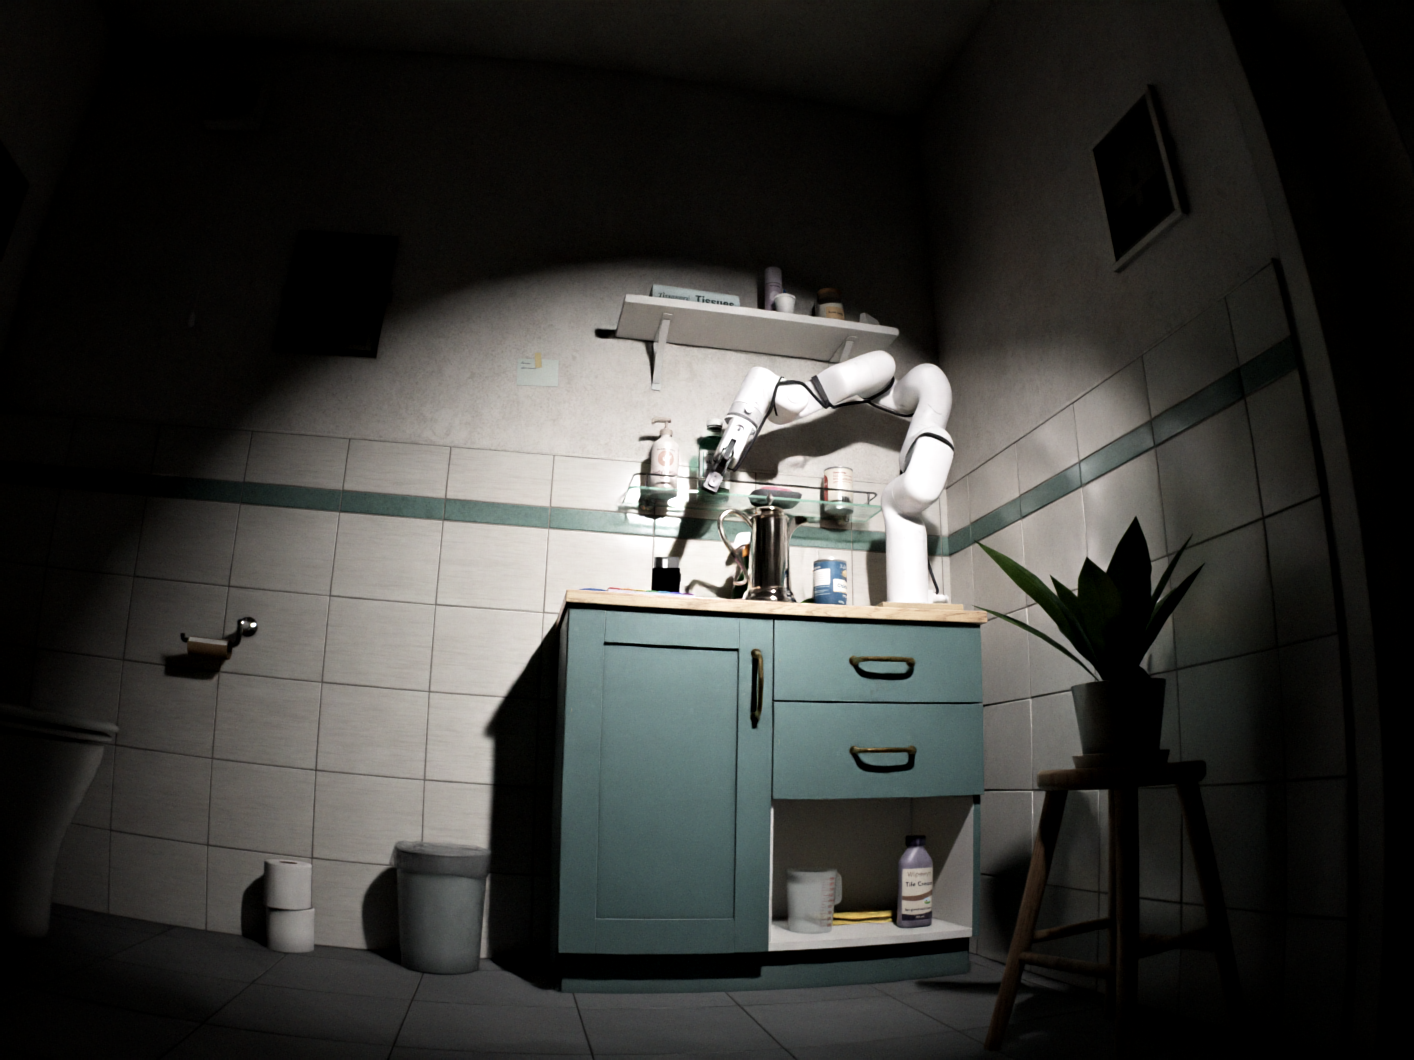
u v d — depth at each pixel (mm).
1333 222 1244
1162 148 1573
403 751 2007
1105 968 1120
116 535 1981
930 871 1917
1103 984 1526
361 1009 1375
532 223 2458
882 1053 1276
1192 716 1423
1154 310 1630
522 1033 1347
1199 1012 1256
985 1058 1212
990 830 2050
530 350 2353
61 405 2036
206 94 2363
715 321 2318
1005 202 2243
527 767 2059
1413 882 961
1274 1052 1029
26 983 1091
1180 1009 1303
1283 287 1284
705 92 2711
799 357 2512
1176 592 1313
